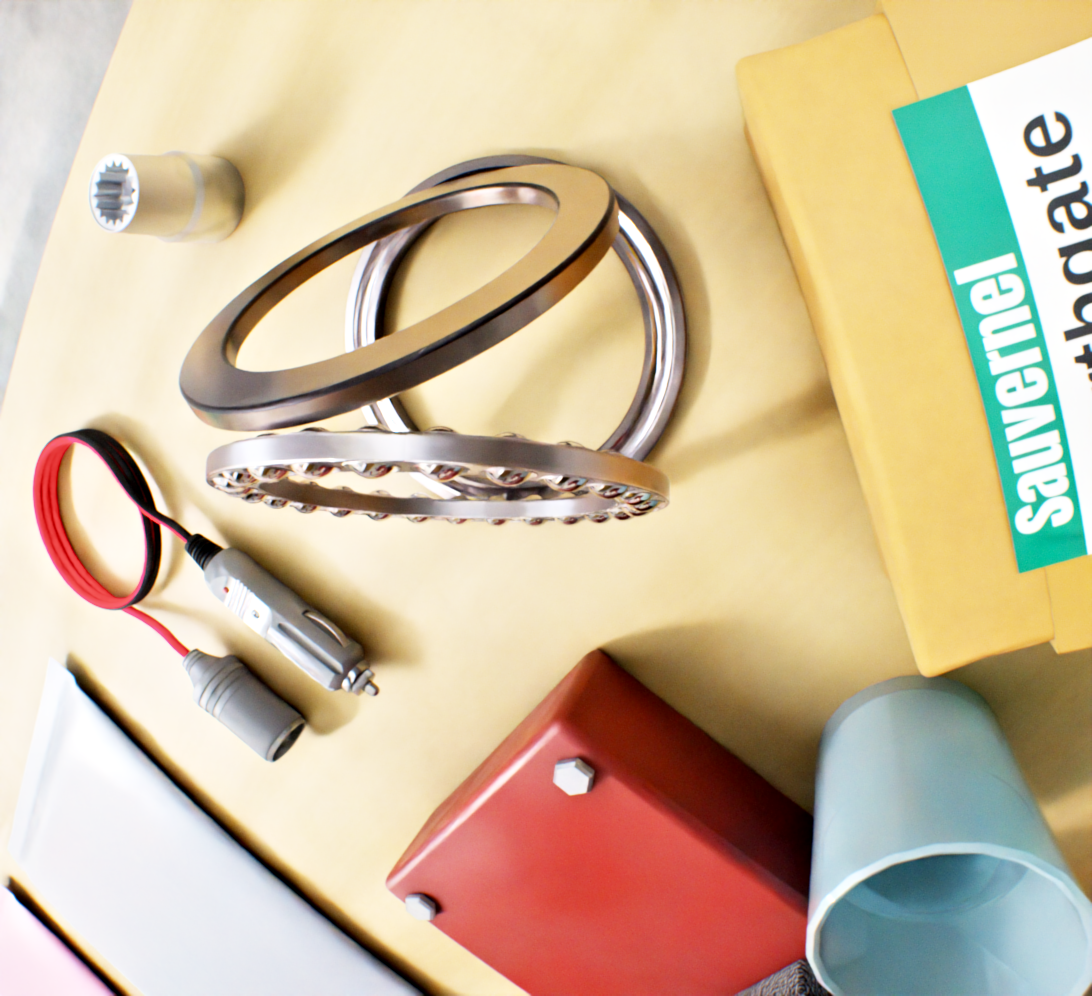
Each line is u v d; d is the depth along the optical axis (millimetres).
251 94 213
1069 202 105
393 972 304
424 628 246
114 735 317
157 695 309
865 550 192
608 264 194
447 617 242
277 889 307
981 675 189
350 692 245
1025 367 115
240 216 225
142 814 320
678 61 173
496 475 121
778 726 214
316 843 300
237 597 248
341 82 203
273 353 236
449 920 222
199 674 264
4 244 1488
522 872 205
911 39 106
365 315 216
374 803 279
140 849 332
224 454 128
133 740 328
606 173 187
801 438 190
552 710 196
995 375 117
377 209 195
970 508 125
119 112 232
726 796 199
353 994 307
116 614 303
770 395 190
